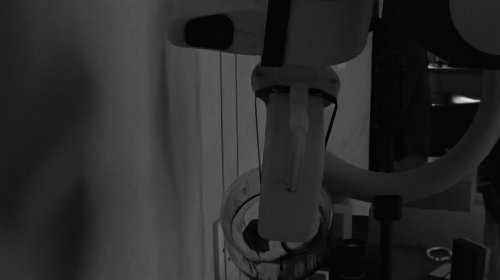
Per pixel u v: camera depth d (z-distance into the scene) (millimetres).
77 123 573
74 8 558
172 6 420
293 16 384
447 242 1414
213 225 883
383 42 2040
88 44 583
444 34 295
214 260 892
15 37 484
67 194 562
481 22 281
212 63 857
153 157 714
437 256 1375
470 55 300
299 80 453
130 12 650
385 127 652
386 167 682
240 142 970
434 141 4454
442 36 297
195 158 820
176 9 413
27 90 503
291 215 404
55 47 535
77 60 568
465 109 4482
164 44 725
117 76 634
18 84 492
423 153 2050
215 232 884
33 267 517
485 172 3474
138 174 684
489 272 1267
